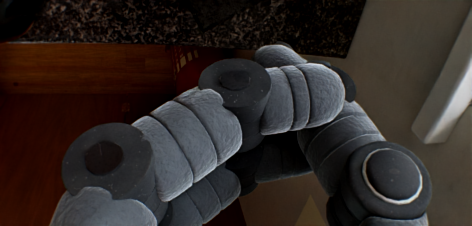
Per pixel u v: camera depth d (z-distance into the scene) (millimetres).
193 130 79
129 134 76
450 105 209
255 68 94
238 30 321
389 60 306
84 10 269
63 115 948
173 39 310
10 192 672
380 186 79
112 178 68
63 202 64
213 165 85
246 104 84
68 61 1075
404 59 285
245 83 89
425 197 79
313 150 102
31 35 267
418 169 84
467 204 214
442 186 240
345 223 91
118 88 1196
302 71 95
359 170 85
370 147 90
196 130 79
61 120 926
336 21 340
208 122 81
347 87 109
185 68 704
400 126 292
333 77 94
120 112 1017
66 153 72
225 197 107
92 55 1088
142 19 290
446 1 231
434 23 247
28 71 1051
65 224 59
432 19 248
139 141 74
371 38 332
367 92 342
